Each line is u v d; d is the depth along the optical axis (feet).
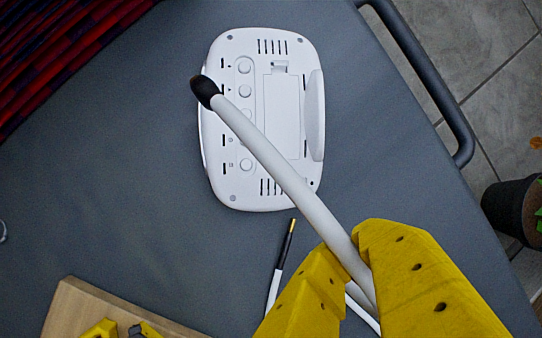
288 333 0.185
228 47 0.732
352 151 0.845
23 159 0.728
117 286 0.763
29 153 0.731
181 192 0.784
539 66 3.067
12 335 0.722
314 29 0.829
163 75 0.776
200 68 0.789
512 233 2.565
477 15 2.949
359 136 0.848
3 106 0.620
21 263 0.728
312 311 0.215
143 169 0.771
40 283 0.735
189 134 0.786
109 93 0.758
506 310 0.922
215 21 0.793
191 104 0.786
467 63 2.930
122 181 0.764
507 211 2.546
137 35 0.766
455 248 0.891
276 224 0.818
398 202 0.865
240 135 0.271
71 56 0.681
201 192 0.791
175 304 0.783
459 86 2.916
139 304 0.771
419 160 0.873
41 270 0.735
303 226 0.828
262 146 0.258
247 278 0.808
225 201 0.752
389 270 0.170
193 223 0.789
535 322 0.945
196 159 0.789
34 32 0.529
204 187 0.792
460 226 0.893
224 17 0.796
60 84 0.724
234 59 0.723
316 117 0.664
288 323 0.193
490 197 2.814
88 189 0.752
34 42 0.552
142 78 0.769
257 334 0.206
